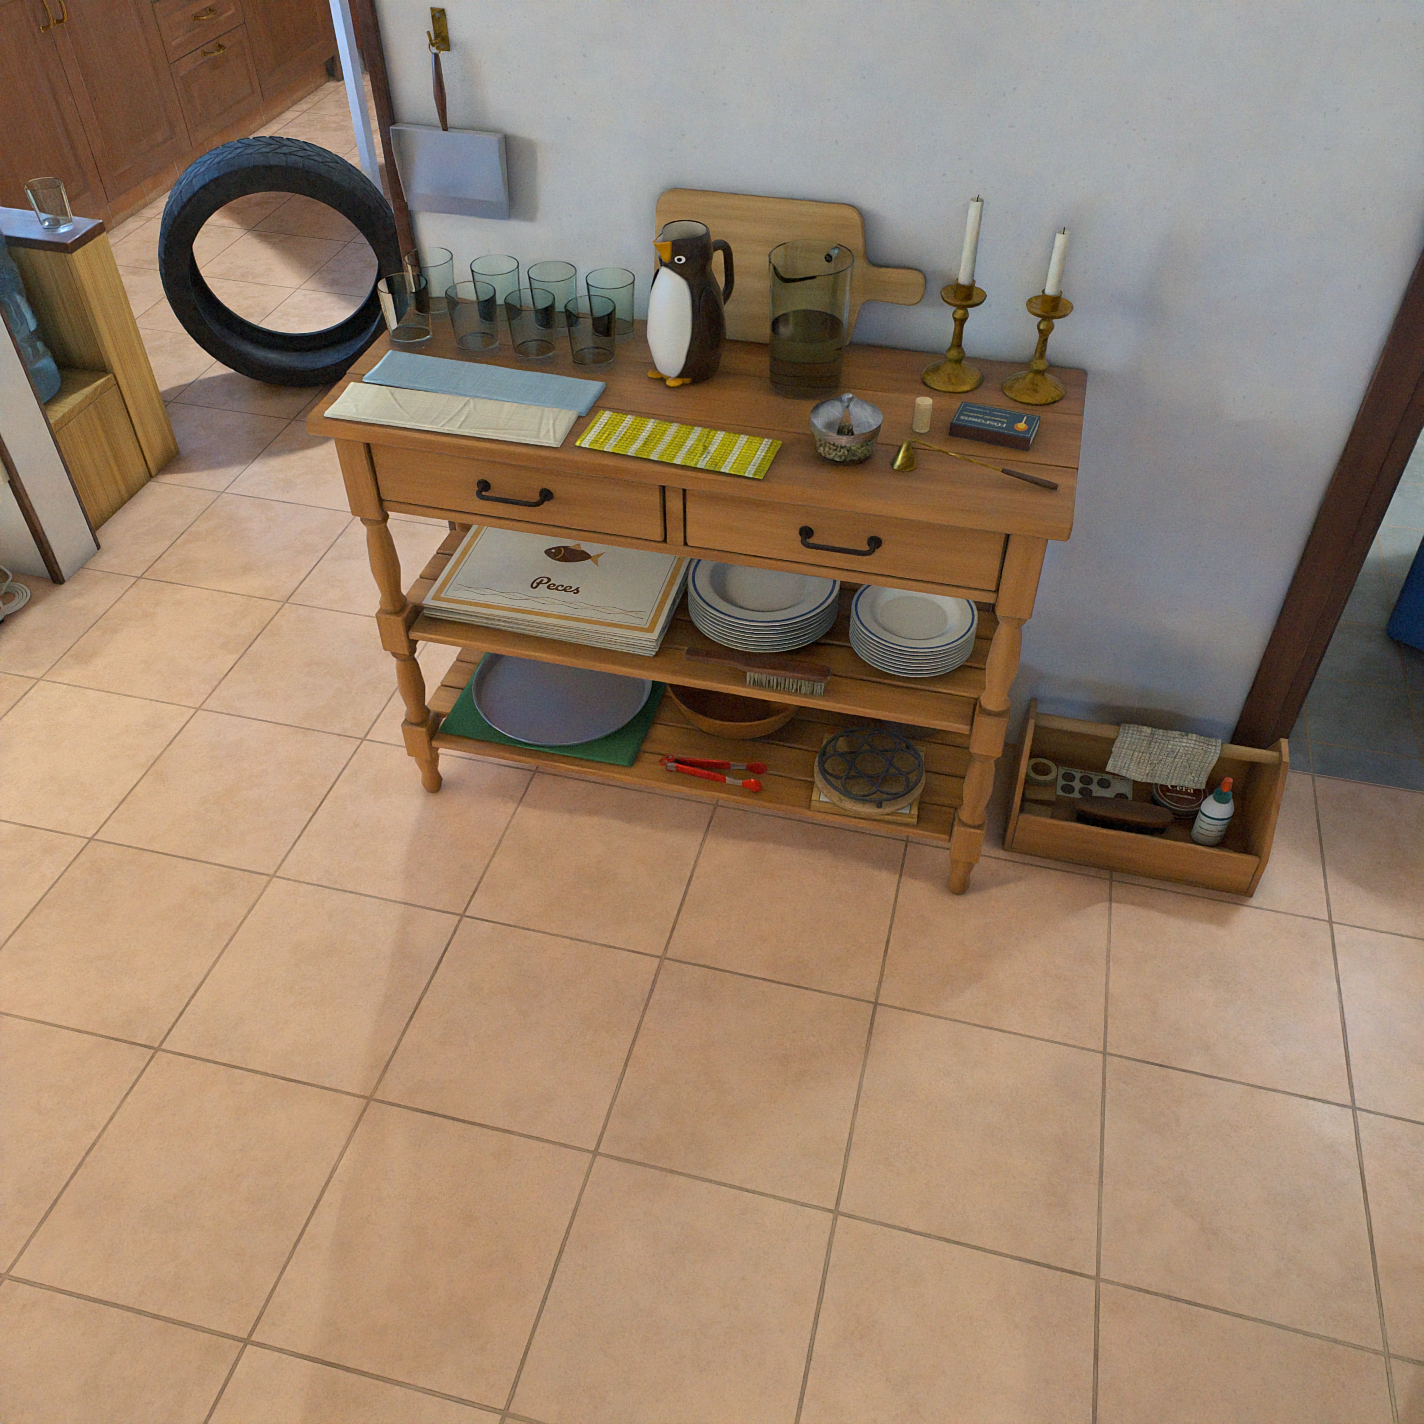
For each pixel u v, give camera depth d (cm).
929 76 174.6
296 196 449.2
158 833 233.4
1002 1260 176.1
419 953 213.6
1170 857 220.3
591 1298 172.5
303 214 437.9
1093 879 224.8
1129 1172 185.4
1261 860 215.6
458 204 200.9
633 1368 166.1
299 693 260.9
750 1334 169.1
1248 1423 161.7
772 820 235.1
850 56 175.5
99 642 272.9
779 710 231.5
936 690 201.6
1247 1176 185.0
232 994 208.0
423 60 190.6
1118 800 232.1
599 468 177.0
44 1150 188.7
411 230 208.2
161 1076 197.3
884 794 215.6
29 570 288.8
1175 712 234.7
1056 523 165.0
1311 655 219.1
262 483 317.5
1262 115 168.0
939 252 189.8
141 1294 173.6
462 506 191.7
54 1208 182.4
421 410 185.1
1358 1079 196.4
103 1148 188.8
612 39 181.8
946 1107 192.8
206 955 213.6
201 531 302.5
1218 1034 202.0
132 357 304.7
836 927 217.2
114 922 218.8
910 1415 162.1
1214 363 190.6
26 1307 172.6
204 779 243.3
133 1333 170.0
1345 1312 171.5
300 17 502.4
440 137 195.7
